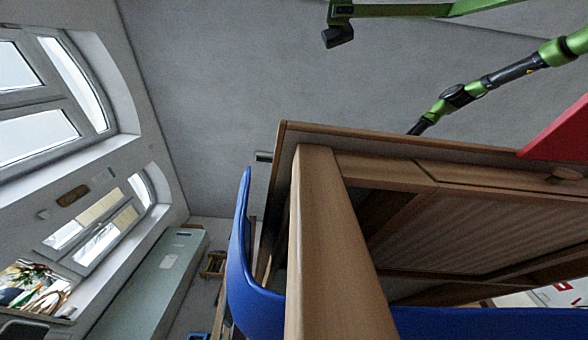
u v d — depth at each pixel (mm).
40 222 1292
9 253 1163
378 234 360
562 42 404
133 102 1880
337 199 195
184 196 3365
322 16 1552
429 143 308
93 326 1905
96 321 1931
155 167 2481
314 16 1554
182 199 3317
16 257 1200
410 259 482
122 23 1610
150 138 2219
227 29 1629
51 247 1585
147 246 2556
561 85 1888
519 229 363
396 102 2052
